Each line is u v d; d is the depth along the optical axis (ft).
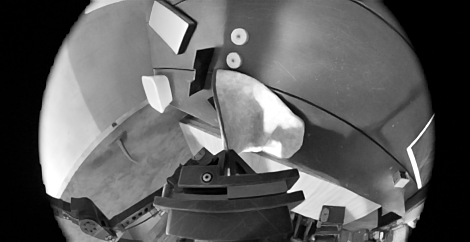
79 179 0.448
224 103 0.472
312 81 0.354
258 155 1.142
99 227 0.301
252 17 0.300
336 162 0.477
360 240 3.238
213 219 0.199
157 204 0.201
